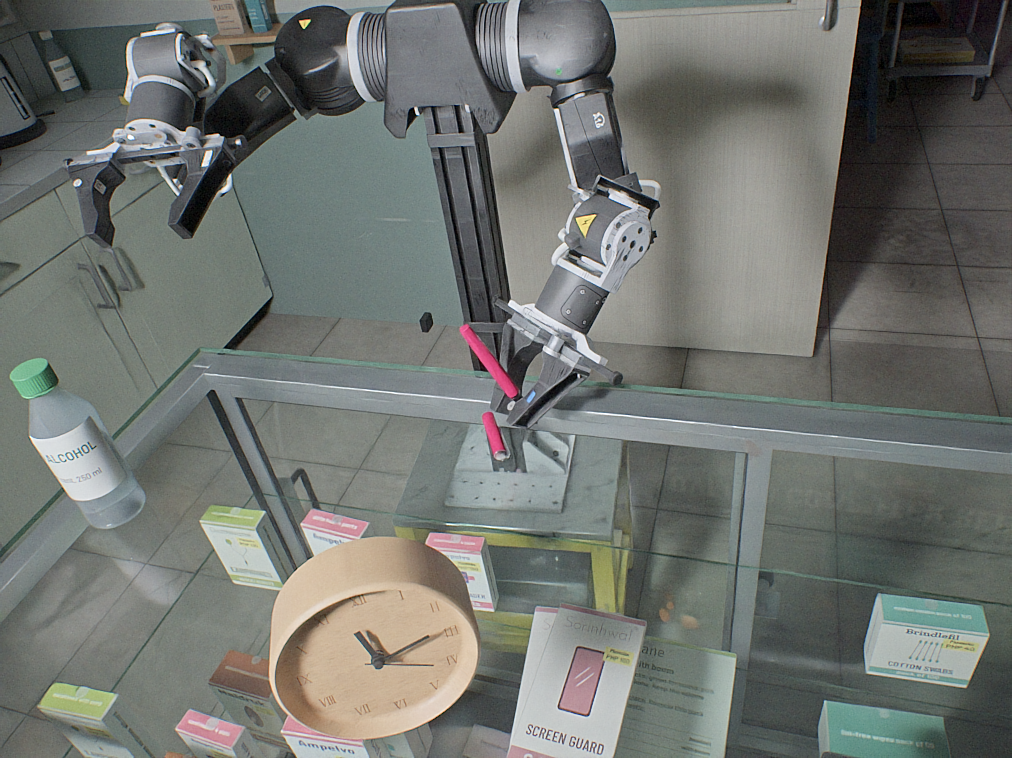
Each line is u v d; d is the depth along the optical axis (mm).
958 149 3152
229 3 1991
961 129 3300
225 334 2486
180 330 2284
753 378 2174
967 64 3486
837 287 2477
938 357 2148
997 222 2671
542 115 1981
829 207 1916
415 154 2212
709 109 1852
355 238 2463
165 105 707
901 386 2073
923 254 2568
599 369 669
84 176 701
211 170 711
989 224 2667
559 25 848
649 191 2027
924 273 2480
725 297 2158
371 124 2192
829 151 1832
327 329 2650
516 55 863
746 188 1947
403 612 486
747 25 1714
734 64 1773
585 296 685
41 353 1841
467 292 1114
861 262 2575
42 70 2379
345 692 505
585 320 694
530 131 2017
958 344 2182
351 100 989
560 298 688
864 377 2120
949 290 2390
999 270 2442
